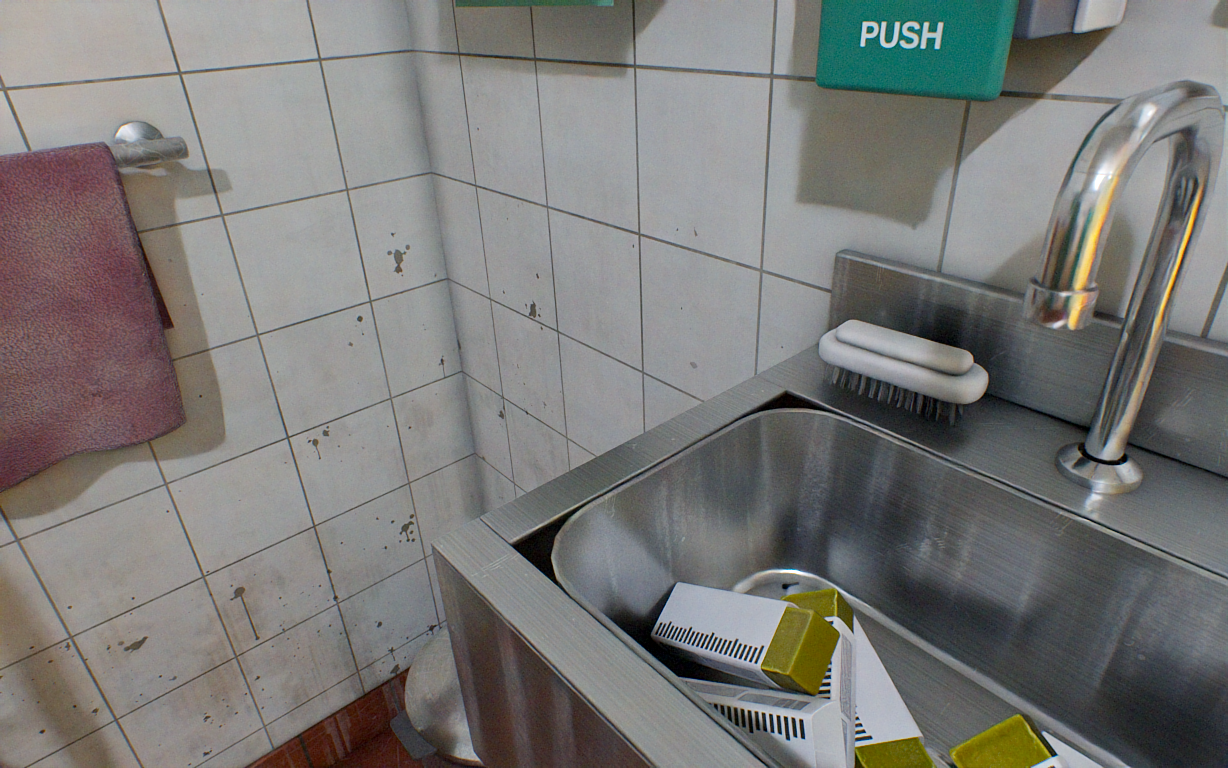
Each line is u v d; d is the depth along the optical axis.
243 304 0.907
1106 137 0.247
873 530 0.480
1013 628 0.423
